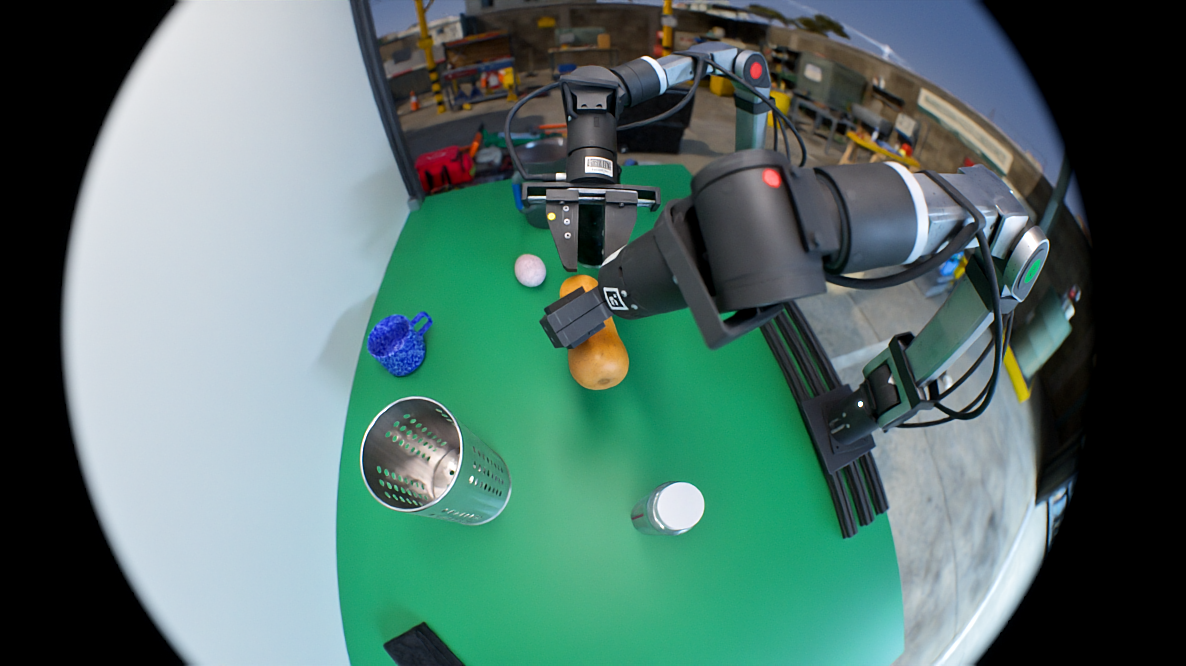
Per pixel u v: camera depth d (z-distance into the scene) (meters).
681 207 0.166
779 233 0.111
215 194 0.183
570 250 0.317
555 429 0.449
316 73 0.330
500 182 0.911
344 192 0.507
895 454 1.006
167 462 0.090
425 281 0.654
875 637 0.159
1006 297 0.088
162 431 0.095
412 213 0.847
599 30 5.026
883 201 0.091
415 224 0.805
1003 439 0.712
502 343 0.545
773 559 0.304
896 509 0.836
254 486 0.213
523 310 0.588
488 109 4.494
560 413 0.464
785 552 0.307
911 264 1.875
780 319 0.526
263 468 0.240
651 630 0.269
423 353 0.520
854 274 1.778
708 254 0.145
